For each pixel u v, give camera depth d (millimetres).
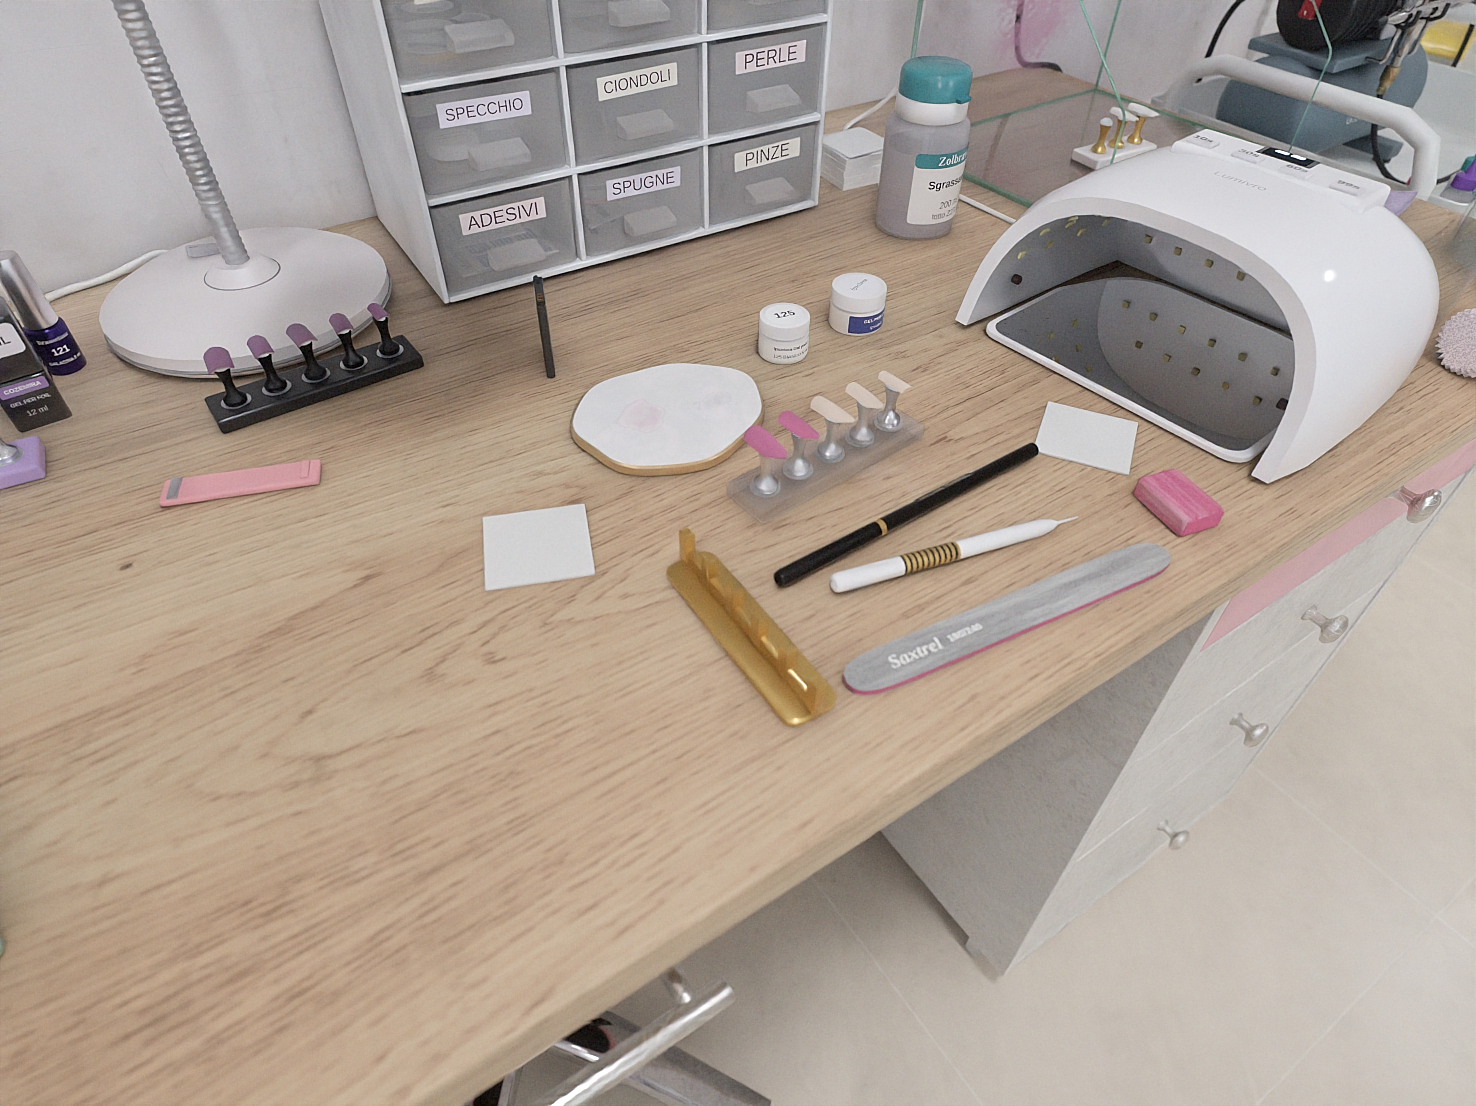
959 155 628
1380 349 458
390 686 369
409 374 532
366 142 607
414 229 578
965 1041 972
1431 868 1120
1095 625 397
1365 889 1099
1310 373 438
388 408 508
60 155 562
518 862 315
